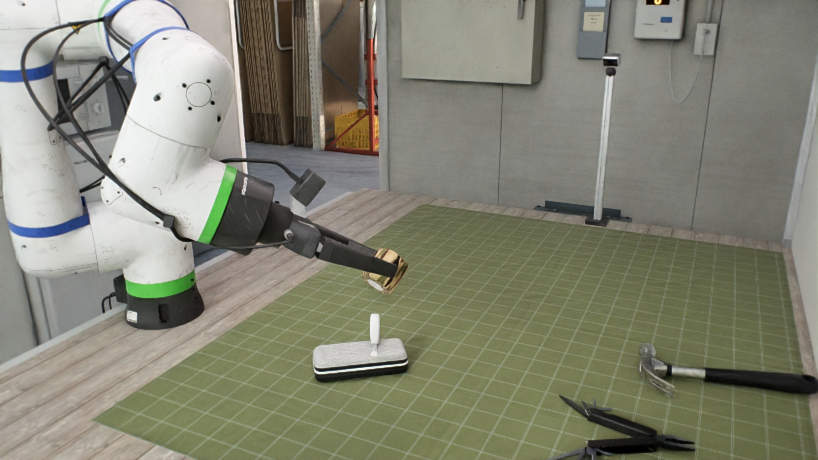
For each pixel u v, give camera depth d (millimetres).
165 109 739
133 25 900
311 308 1389
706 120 2755
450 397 1078
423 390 1098
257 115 6454
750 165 2731
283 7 6183
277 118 6356
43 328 2524
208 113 761
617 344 1241
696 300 1419
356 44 6764
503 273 1563
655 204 2944
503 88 3084
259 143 6516
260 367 1167
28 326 2505
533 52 2823
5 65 1011
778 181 2704
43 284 2439
